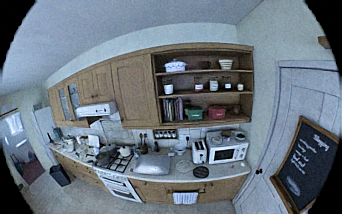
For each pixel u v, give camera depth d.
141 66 0.921
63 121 1.316
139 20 0.839
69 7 0.266
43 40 0.371
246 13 0.590
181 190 1.029
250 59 0.801
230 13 0.676
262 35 0.546
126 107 1.058
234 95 1.179
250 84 0.894
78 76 1.016
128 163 1.227
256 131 0.880
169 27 1.043
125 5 0.533
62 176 1.220
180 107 1.091
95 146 1.396
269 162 0.599
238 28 0.879
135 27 0.981
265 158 0.670
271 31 0.420
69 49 0.879
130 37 1.120
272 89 0.610
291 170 0.313
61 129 1.868
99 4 0.407
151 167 1.036
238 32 0.914
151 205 1.279
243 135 1.022
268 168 0.596
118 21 0.754
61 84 1.091
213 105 1.171
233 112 1.059
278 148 0.526
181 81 1.212
